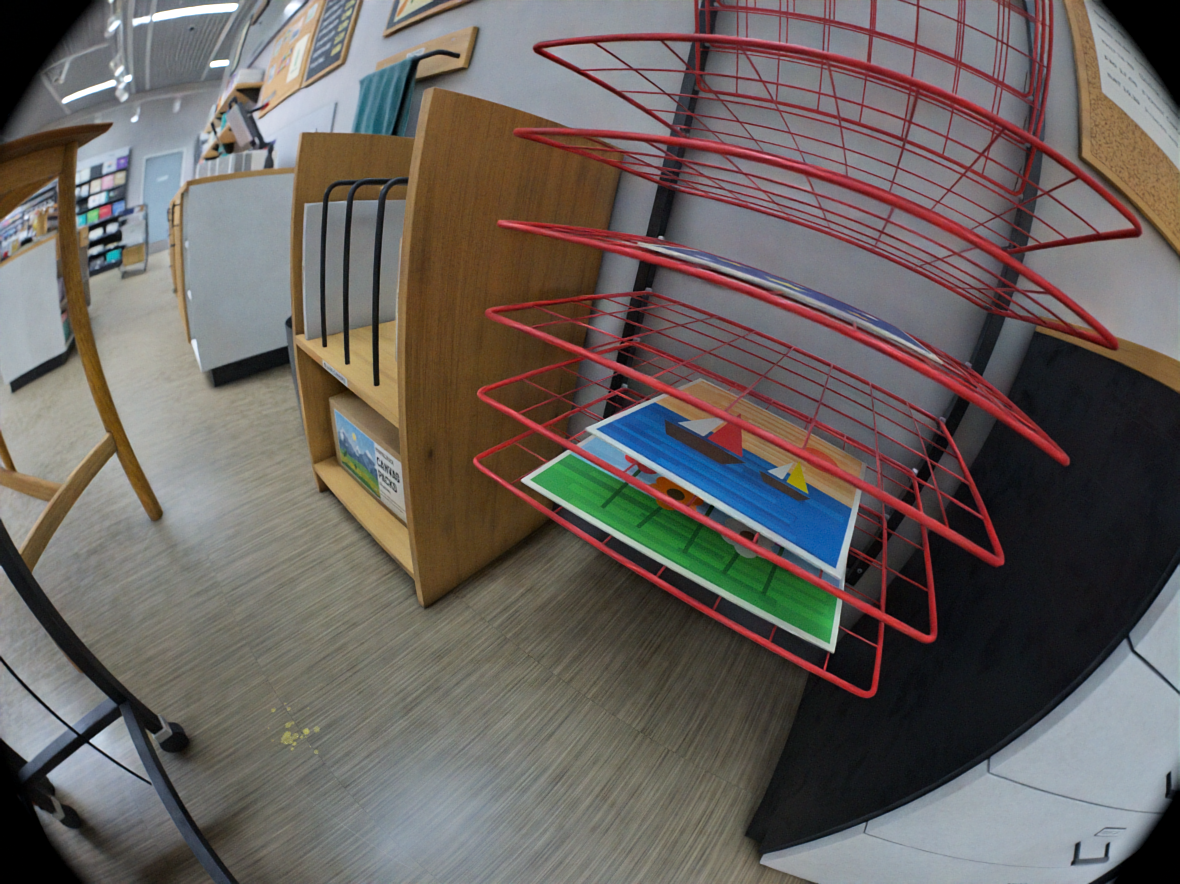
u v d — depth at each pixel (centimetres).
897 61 34.6
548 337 39.7
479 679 71.4
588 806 53.8
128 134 230.6
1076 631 15.3
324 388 90.4
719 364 75.4
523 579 95.3
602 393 92.6
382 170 74.3
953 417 50.2
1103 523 16.5
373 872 34.2
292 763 44.8
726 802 56.2
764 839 43.2
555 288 72.2
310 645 65.6
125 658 40.1
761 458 48.2
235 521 83.3
